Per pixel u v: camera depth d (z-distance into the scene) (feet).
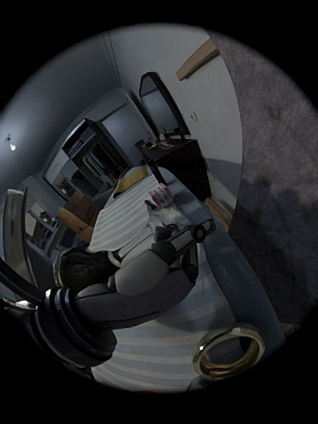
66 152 5.105
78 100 2.618
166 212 0.712
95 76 1.581
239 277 0.265
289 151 0.252
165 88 1.540
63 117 2.958
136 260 0.179
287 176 0.358
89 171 7.440
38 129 1.822
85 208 3.313
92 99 3.483
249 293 0.198
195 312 0.252
